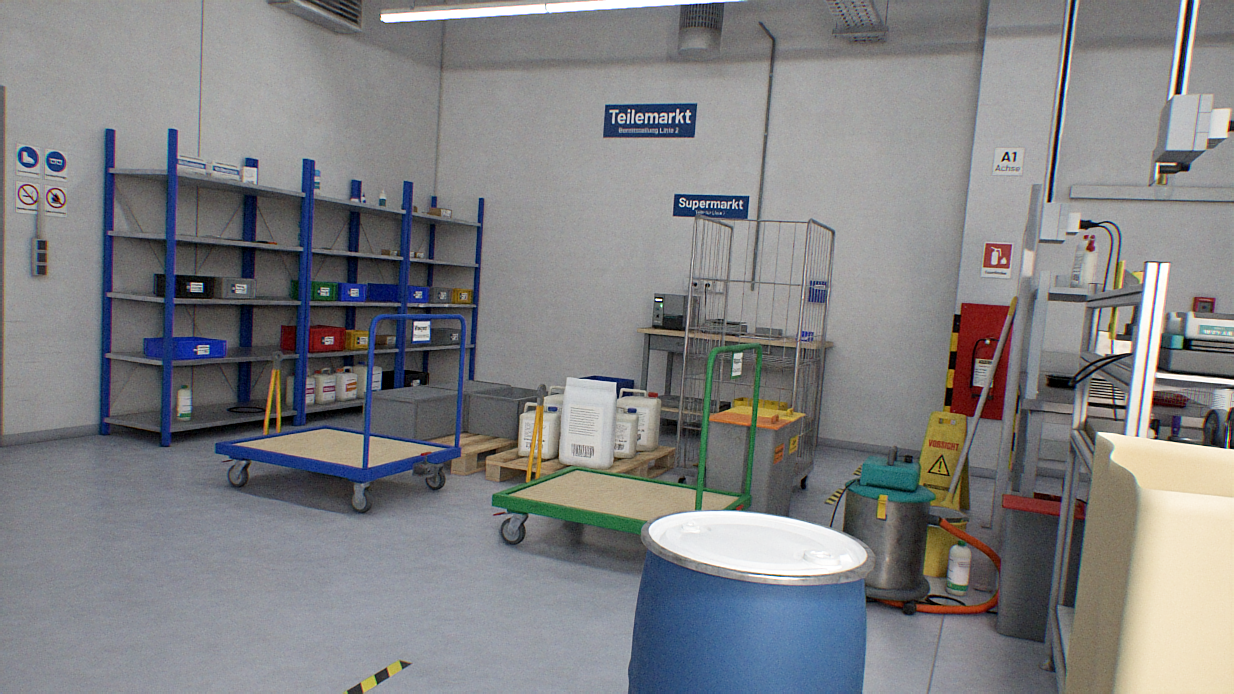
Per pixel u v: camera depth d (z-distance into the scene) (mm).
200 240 5781
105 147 5786
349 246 7946
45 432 5616
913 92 7193
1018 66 6474
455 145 8954
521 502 4016
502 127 8727
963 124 7057
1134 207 6621
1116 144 6645
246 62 6746
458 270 9023
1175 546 416
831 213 7505
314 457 4628
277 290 7267
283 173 7196
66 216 5593
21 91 5273
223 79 6571
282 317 7348
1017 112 6493
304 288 6674
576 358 8543
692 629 1610
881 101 7295
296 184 7337
